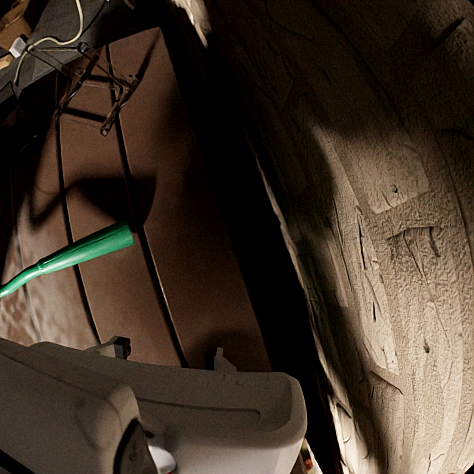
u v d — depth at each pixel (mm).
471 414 53
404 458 111
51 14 1131
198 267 288
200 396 127
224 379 144
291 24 123
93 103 320
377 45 75
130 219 296
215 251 290
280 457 83
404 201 99
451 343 78
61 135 315
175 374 146
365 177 122
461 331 73
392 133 89
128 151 308
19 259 295
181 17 508
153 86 321
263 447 83
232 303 282
